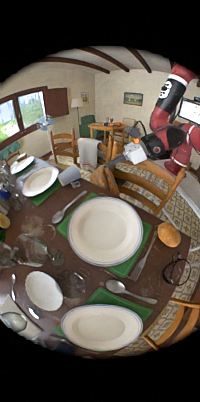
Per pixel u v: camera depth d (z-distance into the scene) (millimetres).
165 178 426
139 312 143
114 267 248
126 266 249
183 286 582
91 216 347
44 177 486
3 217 263
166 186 1565
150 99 1387
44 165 588
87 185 454
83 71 848
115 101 1937
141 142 279
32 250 263
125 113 2169
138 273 237
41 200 393
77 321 117
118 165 1879
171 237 243
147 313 135
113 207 361
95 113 2630
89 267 252
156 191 507
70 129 2392
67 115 1945
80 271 242
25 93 549
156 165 417
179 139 217
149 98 1375
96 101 2172
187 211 1240
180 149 425
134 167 1860
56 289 181
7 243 256
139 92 1344
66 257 266
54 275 223
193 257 792
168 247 280
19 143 1381
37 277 195
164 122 236
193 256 800
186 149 395
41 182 461
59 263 251
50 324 89
